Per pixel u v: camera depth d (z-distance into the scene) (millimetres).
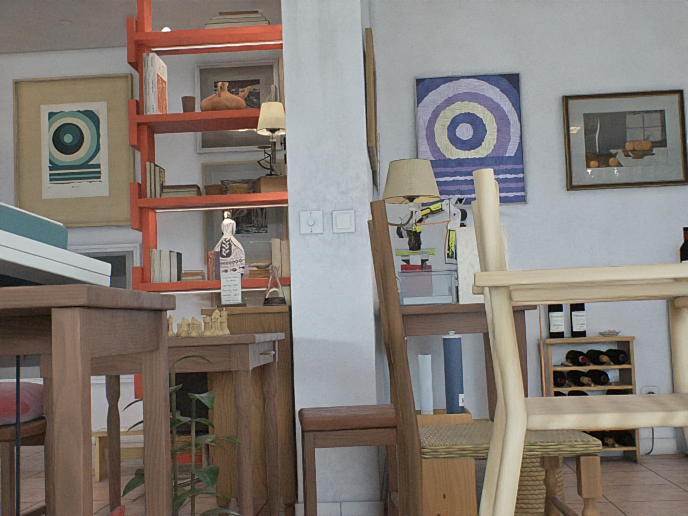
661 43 4778
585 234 4732
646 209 4723
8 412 2765
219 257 4777
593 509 1873
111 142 6115
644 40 4785
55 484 1084
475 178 1289
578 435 1960
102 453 4516
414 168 3944
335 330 3344
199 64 6103
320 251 3368
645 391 4649
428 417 3117
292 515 3341
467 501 3090
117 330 1265
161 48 4968
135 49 4861
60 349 1095
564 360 4693
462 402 3147
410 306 3384
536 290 1259
